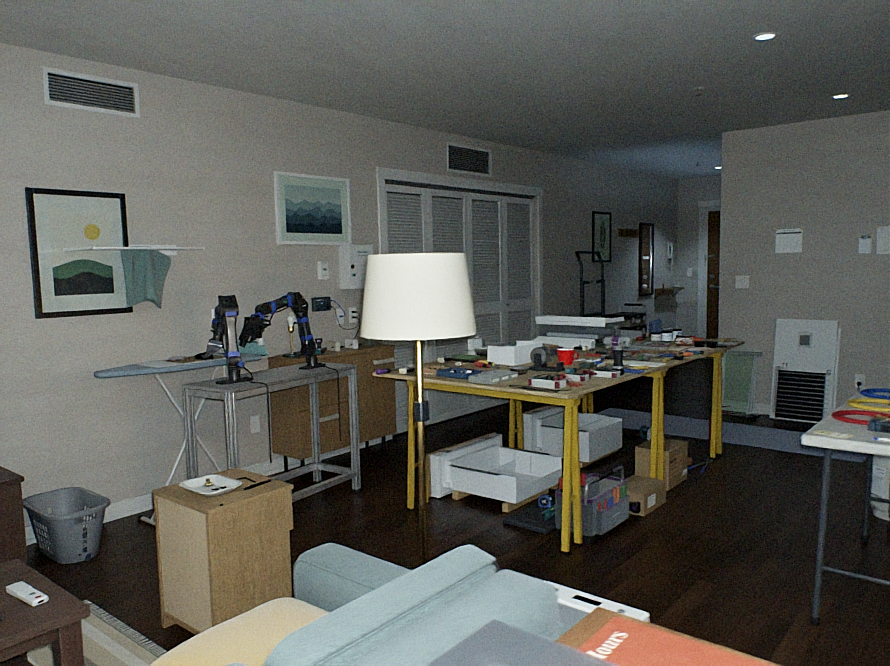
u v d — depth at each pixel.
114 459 3.952
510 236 6.907
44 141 3.596
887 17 3.340
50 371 3.671
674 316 10.011
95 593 3.044
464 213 6.294
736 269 6.317
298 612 1.694
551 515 3.766
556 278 7.498
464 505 4.054
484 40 3.554
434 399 6.102
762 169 6.101
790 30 3.501
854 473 4.493
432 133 5.869
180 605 2.646
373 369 5.041
